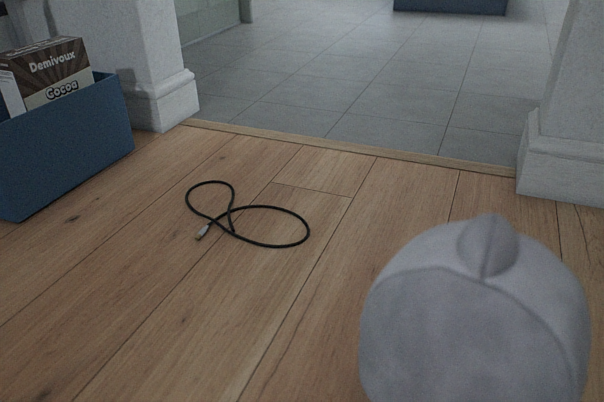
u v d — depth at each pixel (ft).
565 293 1.325
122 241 2.861
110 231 2.952
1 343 2.198
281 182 3.441
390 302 1.478
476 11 8.453
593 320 2.258
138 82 4.107
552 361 1.242
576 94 2.838
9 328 2.276
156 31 3.970
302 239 2.812
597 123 2.876
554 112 2.937
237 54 6.485
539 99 4.793
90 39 4.065
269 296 2.434
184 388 1.975
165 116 4.212
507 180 3.408
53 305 2.405
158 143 4.055
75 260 2.712
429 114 4.504
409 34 7.296
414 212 3.075
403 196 3.246
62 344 2.186
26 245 2.843
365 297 2.416
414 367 1.489
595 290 2.432
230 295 2.445
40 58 3.050
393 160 3.706
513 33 7.225
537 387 1.281
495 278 1.288
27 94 3.012
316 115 4.534
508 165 3.602
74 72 3.323
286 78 5.533
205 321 2.294
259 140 4.070
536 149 3.038
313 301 2.398
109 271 2.624
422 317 1.395
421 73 5.601
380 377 1.649
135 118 4.263
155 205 3.203
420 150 3.848
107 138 3.608
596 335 2.180
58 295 2.467
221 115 4.579
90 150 3.470
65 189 3.321
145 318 2.317
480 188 3.319
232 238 2.867
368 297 1.593
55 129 3.145
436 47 6.604
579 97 2.840
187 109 4.508
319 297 2.421
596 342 2.146
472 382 1.371
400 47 6.641
